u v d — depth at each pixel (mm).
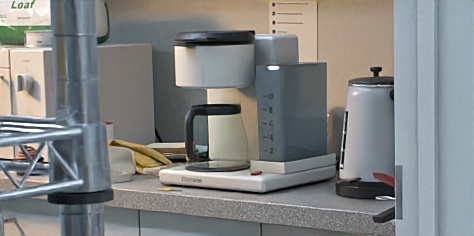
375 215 2093
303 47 3131
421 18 1880
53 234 2870
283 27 3157
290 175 2614
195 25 3318
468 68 1860
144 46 3241
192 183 2653
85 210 758
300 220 2421
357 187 2480
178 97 3383
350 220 2356
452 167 1896
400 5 1911
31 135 709
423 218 1921
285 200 2484
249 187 2568
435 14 1871
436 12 1873
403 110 1931
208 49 2593
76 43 744
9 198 700
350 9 3041
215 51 2594
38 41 3095
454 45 1868
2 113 3087
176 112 3393
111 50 3151
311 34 3112
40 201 2880
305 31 3121
